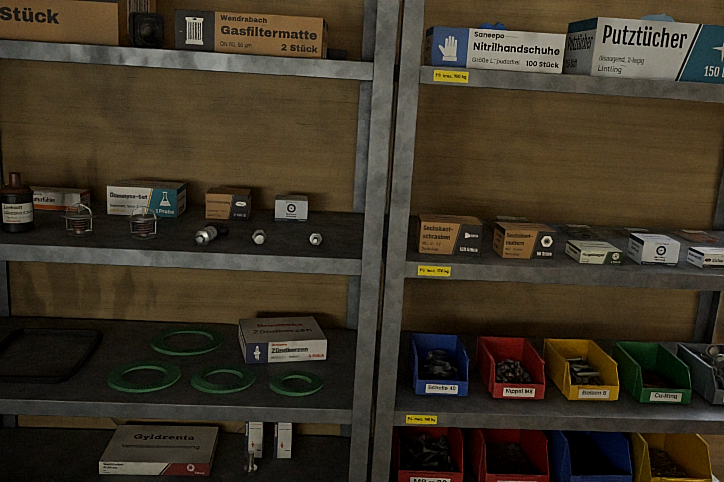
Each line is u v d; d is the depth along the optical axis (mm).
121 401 1332
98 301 1749
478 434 1687
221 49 1244
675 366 1518
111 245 1276
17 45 1169
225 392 1392
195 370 1487
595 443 1828
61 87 1626
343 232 1495
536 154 1722
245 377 1454
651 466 1774
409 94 1218
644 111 1712
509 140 1710
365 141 1678
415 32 1195
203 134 1668
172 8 1599
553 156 1725
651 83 1240
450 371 1504
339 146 1692
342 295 1780
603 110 1706
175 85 1638
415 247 1402
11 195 1300
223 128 1667
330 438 1839
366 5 1606
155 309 1762
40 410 1322
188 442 1715
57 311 1749
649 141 1730
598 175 1743
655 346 1601
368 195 1256
